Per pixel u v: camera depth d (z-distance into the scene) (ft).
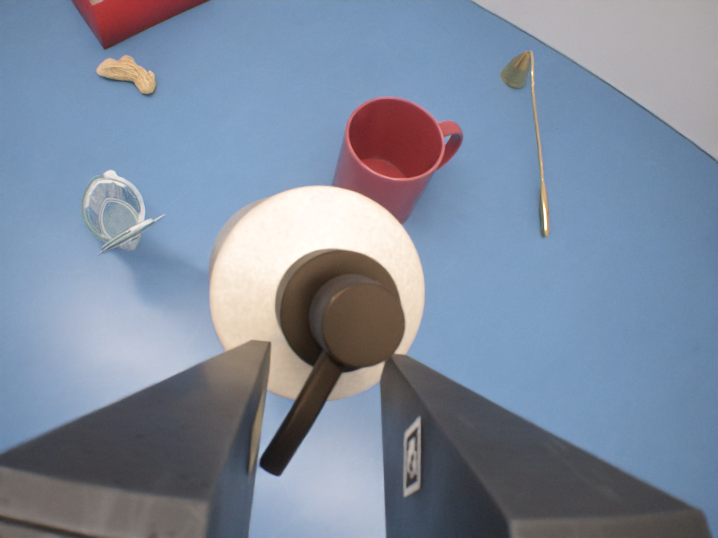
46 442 0.181
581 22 1.929
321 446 1.417
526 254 1.728
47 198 1.528
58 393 1.342
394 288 0.459
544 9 1.972
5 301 1.398
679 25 1.701
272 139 1.724
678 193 1.947
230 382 0.307
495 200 1.781
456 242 1.700
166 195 1.596
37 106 1.631
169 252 1.536
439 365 1.550
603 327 1.682
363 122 1.527
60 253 1.477
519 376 1.577
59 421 1.317
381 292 0.385
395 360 0.429
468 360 1.569
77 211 1.531
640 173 1.944
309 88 1.820
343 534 1.343
